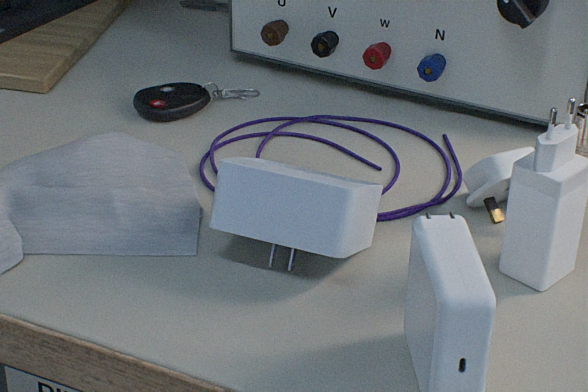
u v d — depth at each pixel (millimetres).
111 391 630
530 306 657
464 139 833
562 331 638
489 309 531
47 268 682
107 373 624
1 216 702
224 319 641
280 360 610
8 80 884
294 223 652
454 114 868
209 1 1045
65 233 711
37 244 701
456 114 868
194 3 1040
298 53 909
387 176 784
